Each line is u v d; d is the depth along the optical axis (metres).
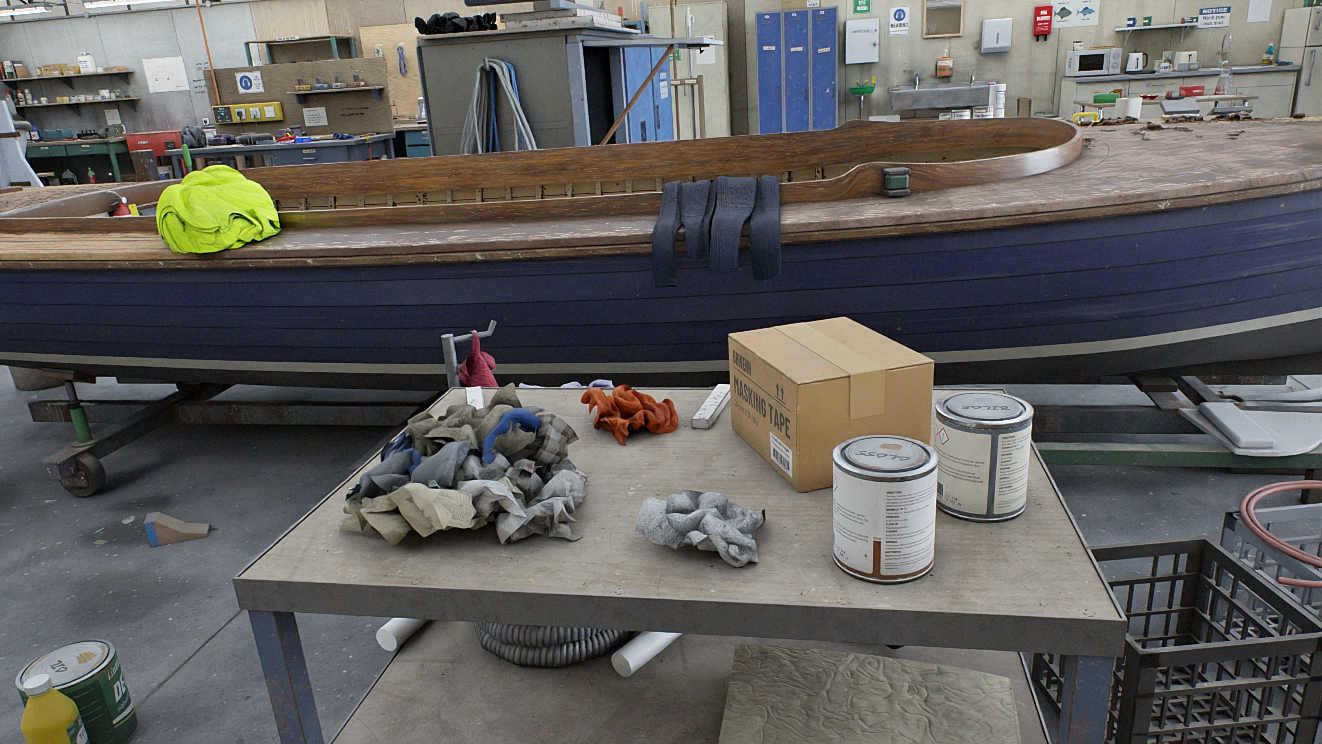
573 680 1.310
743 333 1.295
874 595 0.908
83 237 2.590
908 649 1.329
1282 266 2.220
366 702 1.293
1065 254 2.063
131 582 2.510
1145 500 2.588
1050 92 9.960
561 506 1.049
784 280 2.105
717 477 1.192
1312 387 3.317
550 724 1.224
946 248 2.047
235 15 11.322
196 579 2.503
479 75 4.462
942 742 1.073
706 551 1.012
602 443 1.326
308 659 2.117
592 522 1.094
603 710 1.244
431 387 2.680
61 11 11.964
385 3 10.936
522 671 1.337
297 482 3.085
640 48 5.791
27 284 2.550
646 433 1.352
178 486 3.117
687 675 1.304
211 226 2.261
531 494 1.106
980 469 1.011
